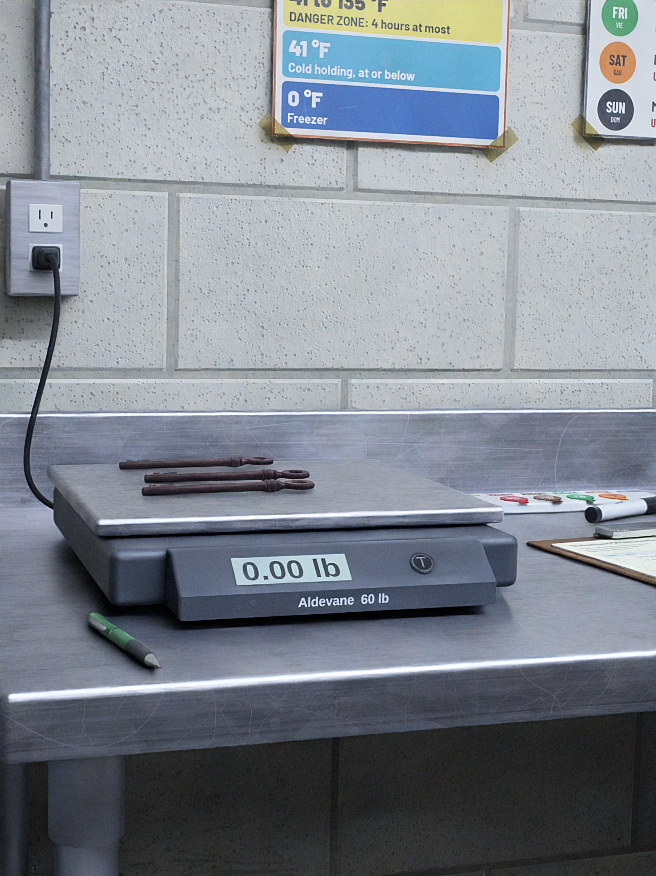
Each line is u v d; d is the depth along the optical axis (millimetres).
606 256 1675
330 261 1569
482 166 1612
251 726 857
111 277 1496
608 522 1445
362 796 1654
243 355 1550
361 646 931
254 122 1525
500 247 1630
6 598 1045
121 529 1022
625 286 1687
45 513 1422
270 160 1535
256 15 1513
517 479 1626
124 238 1495
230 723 853
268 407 1566
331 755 1639
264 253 1545
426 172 1592
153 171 1497
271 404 1566
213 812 1600
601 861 1767
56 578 1118
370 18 1542
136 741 836
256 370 1559
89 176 1477
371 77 1550
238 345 1547
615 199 1669
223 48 1506
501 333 1643
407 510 1092
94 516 1032
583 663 924
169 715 840
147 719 836
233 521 1048
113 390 1510
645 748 1768
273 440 1529
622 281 1685
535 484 1633
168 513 1047
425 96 1571
